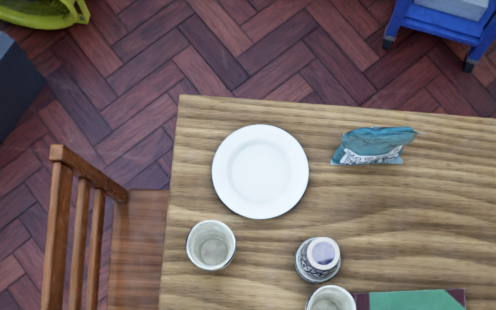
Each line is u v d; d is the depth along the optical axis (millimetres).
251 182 1502
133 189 1817
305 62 2353
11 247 2216
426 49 2365
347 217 1490
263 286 1459
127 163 2277
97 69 2349
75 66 2351
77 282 1468
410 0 2025
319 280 1423
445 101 2324
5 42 1992
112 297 1734
